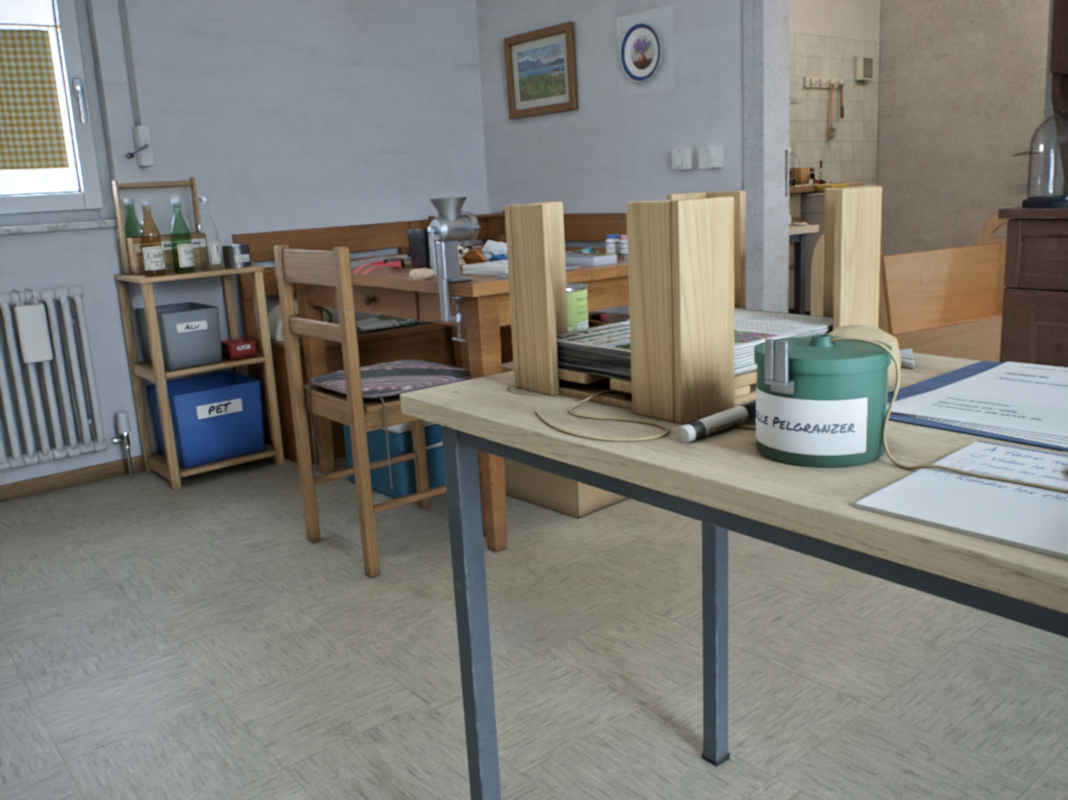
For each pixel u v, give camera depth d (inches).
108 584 95.44
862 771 59.38
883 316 118.40
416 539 103.77
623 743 63.91
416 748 64.57
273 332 135.83
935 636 76.05
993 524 23.84
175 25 130.48
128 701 72.46
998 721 63.81
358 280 106.67
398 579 93.24
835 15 261.36
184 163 134.13
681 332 34.96
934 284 135.26
